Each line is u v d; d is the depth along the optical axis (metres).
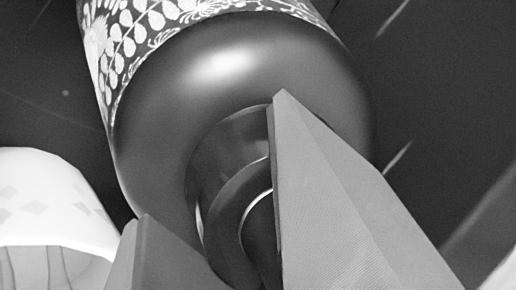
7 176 0.238
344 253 0.106
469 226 0.183
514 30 0.197
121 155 0.171
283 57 0.165
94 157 0.263
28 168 0.244
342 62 0.171
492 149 0.186
